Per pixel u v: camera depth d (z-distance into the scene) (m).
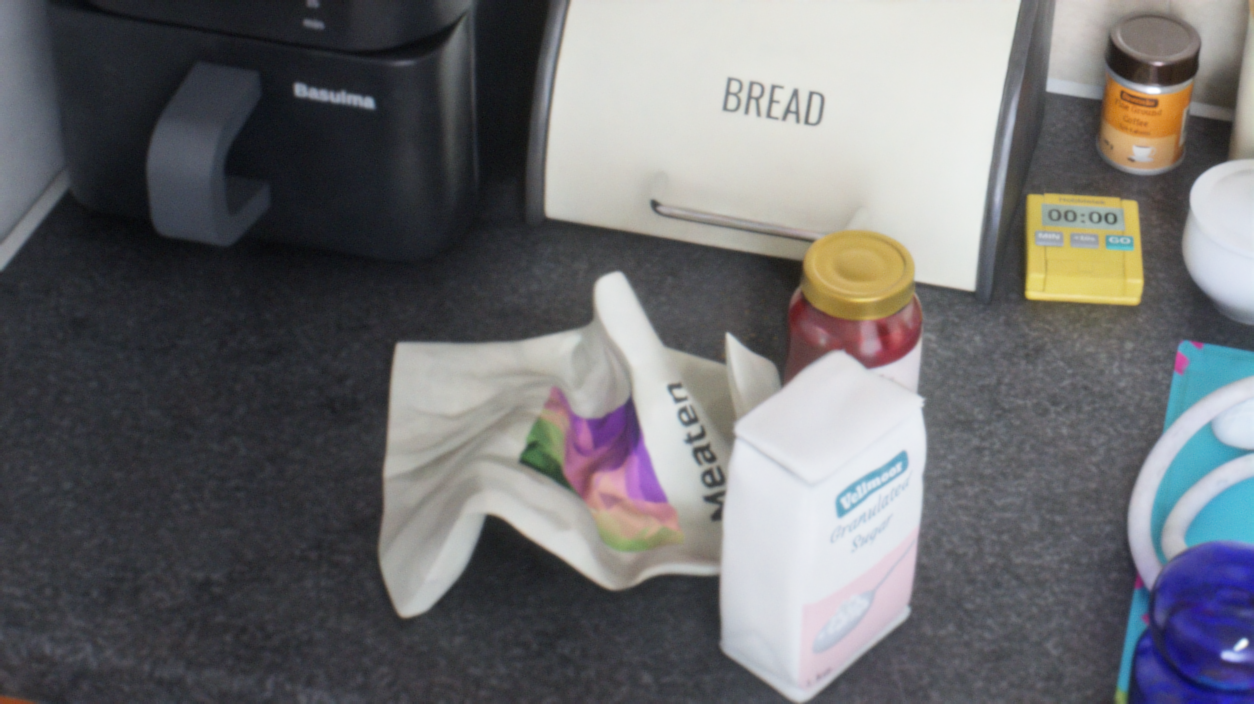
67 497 1.342
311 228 1.477
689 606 1.320
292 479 1.367
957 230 1.522
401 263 1.518
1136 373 1.501
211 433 1.389
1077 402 1.475
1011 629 1.328
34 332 1.441
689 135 1.526
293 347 1.451
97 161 1.473
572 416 1.419
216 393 1.415
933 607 1.335
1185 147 1.684
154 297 1.474
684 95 1.525
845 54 1.523
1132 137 1.647
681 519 1.359
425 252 1.484
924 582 1.349
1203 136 1.702
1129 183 1.651
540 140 1.533
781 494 1.210
